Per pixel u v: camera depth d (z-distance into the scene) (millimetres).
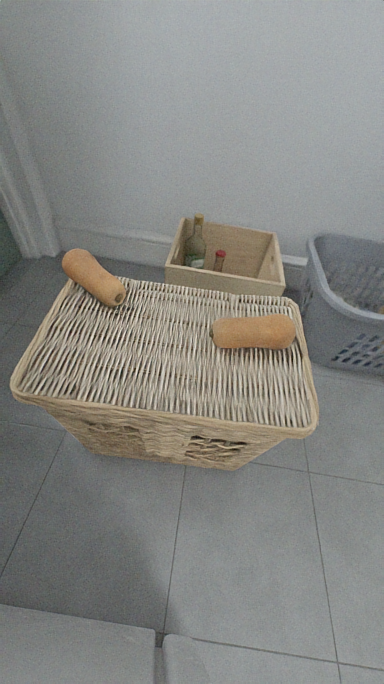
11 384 334
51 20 607
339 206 832
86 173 853
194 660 308
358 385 799
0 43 647
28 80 694
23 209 892
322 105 659
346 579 498
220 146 751
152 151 782
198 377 376
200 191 850
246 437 410
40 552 474
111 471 571
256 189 825
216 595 463
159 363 385
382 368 794
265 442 422
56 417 415
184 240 920
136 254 1045
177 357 397
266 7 555
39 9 597
